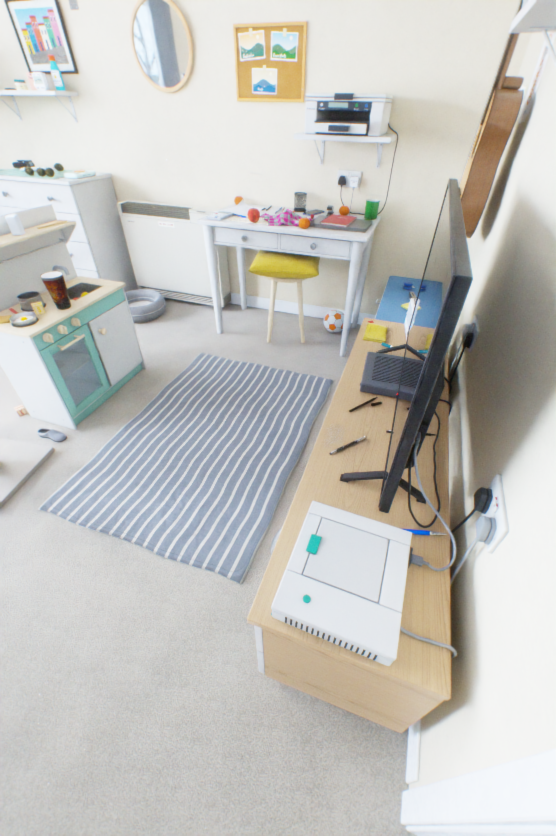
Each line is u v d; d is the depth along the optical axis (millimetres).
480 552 779
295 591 719
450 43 1711
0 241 1479
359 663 679
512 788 455
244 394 2045
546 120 1059
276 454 1695
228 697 1004
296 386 2110
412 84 1840
